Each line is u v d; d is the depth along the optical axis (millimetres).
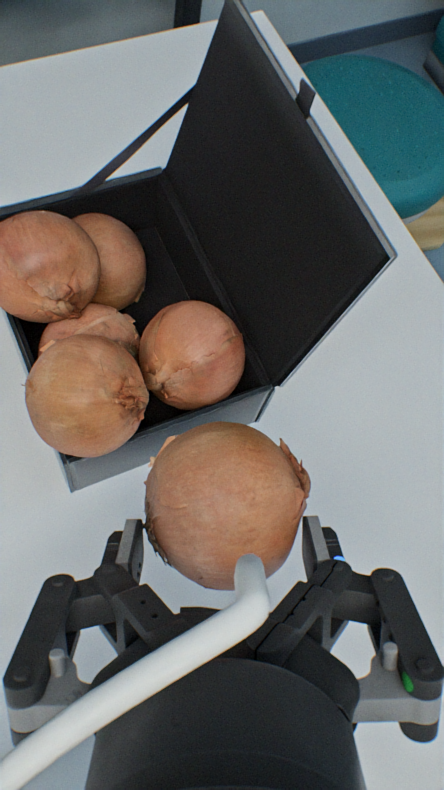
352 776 161
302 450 513
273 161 394
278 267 415
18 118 600
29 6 1235
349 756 167
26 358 437
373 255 343
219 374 429
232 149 427
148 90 635
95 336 398
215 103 431
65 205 499
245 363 474
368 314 570
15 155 584
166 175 514
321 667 209
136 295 501
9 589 444
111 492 479
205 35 675
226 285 474
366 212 348
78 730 112
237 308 469
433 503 511
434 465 523
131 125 615
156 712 165
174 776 145
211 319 431
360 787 162
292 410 525
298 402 528
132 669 113
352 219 351
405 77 1507
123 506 477
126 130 612
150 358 438
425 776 435
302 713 166
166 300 543
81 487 470
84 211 514
